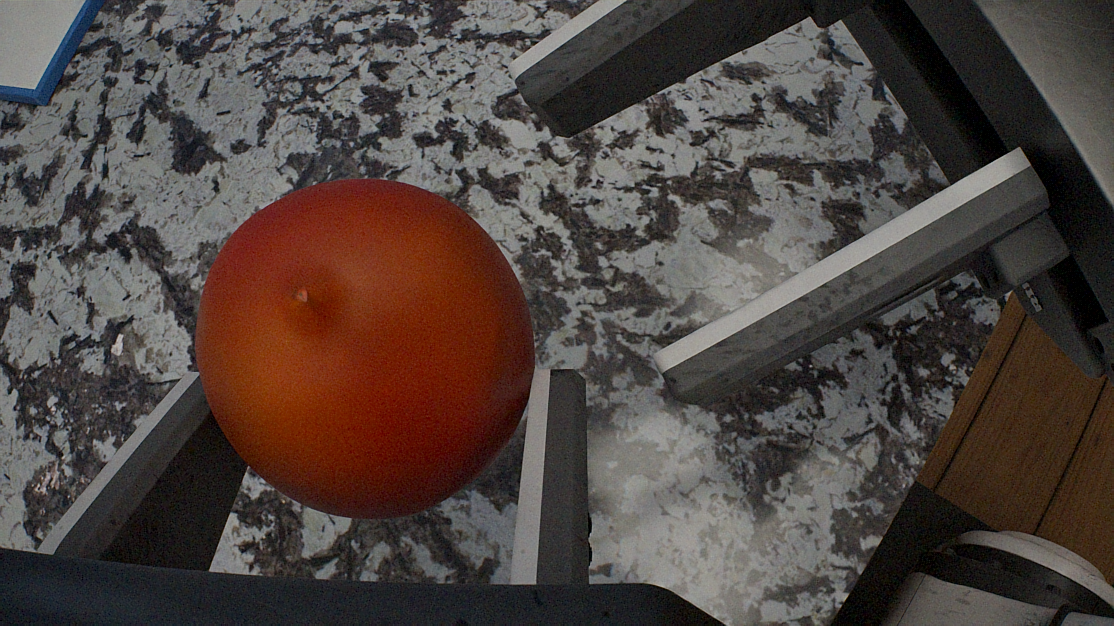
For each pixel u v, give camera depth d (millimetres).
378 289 97
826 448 259
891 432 259
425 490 112
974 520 799
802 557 248
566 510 97
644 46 123
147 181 321
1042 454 972
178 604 68
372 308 96
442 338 101
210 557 122
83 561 73
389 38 334
